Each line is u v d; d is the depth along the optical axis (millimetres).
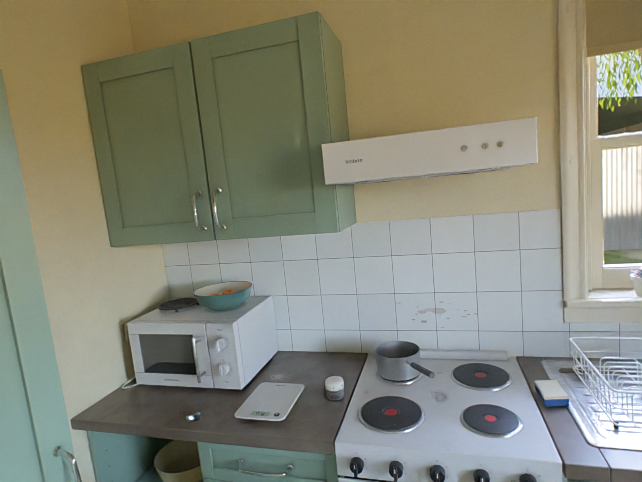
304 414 1241
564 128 1330
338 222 1310
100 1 1585
